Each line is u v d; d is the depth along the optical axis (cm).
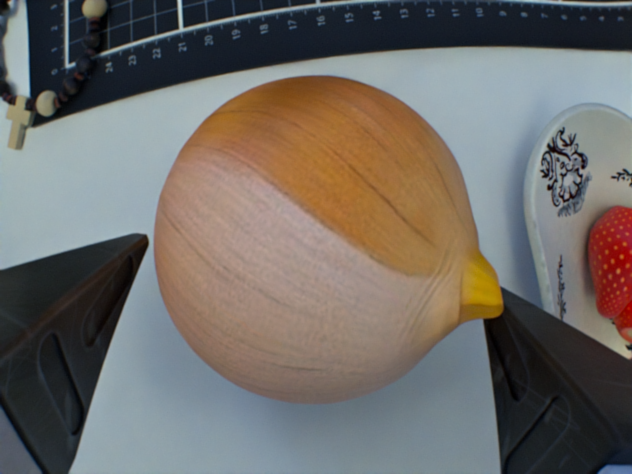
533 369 6.9
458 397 15.5
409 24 13.5
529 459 6.3
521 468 6.5
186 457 15.7
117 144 14.2
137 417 15.5
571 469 5.0
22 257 14.6
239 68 13.6
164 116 14.1
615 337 14.4
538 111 14.1
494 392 8.2
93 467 15.9
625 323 12.3
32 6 13.1
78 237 14.6
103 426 15.6
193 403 15.4
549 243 12.1
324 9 13.4
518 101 14.1
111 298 8.0
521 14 13.4
